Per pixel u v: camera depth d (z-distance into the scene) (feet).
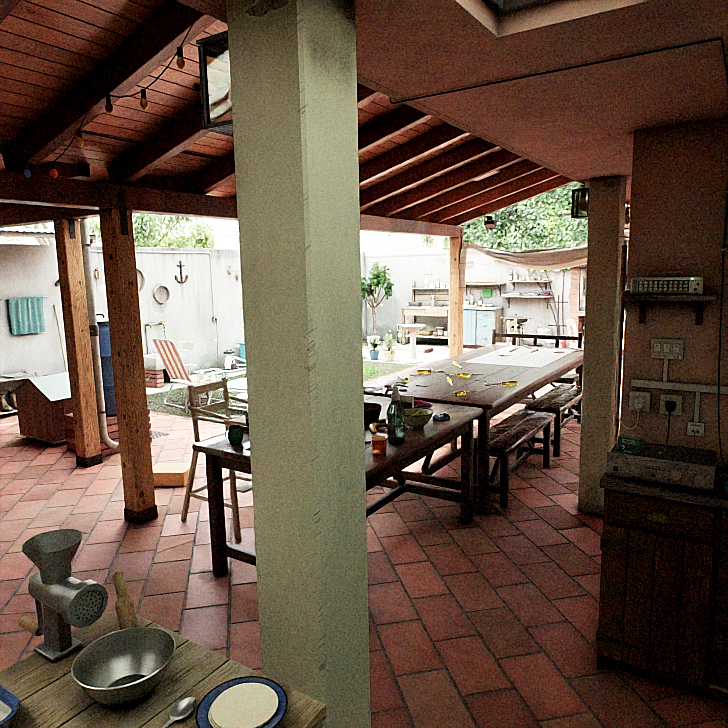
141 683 3.631
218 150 13.185
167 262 30.734
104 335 18.002
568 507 13.665
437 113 6.895
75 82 9.283
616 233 12.172
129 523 13.319
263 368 4.093
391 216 23.477
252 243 3.986
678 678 7.533
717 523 7.098
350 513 4.355
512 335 23.755
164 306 30.756
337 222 3.978
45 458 18.180
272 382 4.066
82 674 3.815
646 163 7.978
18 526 13.260
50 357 25.903
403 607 9.763
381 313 46.153
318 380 3.919
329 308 3.968
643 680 7.934
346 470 4.272
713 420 7.976
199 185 14.155
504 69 5.418
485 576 10.690
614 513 7.742
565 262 23.620
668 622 7.502
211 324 33.534
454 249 26.641
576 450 17.864
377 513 13.561
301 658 4.295
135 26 8.326
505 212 39.349
